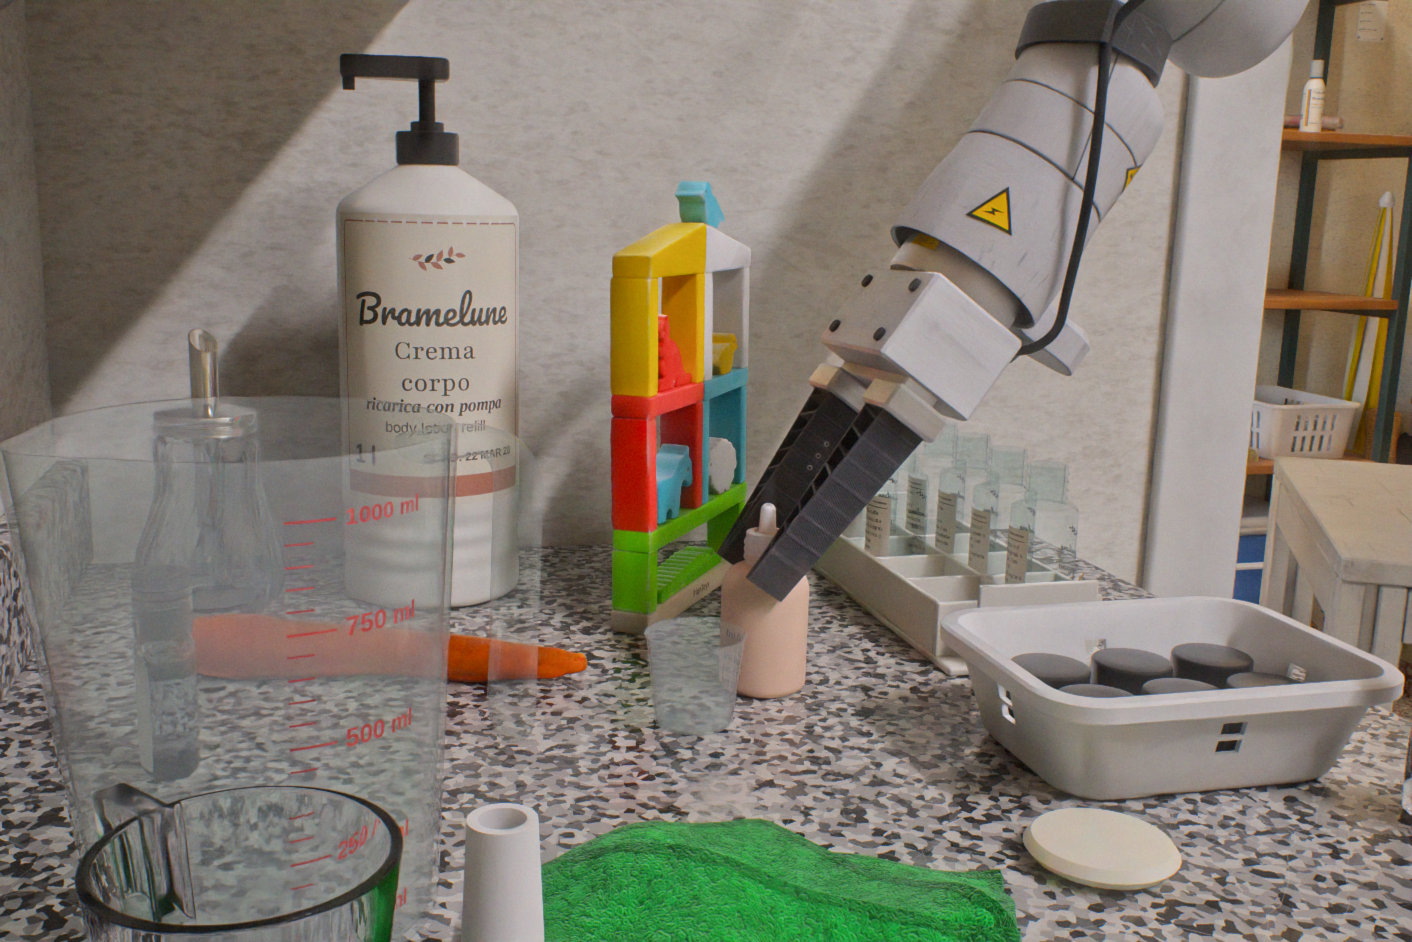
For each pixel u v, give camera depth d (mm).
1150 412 936
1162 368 929
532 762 517
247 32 747
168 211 755
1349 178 3169
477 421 689
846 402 614
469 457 690
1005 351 565
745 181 833
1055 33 570
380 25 764
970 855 453
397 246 661
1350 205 3184
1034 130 564
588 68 797
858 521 759
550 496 842
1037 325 620
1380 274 2991
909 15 839
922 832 468
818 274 857
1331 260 3200
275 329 782
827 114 838
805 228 849
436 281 666
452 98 781
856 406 614
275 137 761
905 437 556
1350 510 1020
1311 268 3191
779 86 827
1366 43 3110
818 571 790
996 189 560
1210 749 494
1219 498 951
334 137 769
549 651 598
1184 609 593
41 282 741
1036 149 562
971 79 857
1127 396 929
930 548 738
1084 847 437
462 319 674
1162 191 906
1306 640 553
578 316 824
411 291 665
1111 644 583
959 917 365
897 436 556
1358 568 878
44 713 552
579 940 349
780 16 819
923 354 556
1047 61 572
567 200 809
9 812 465
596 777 506
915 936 355
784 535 563
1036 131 563
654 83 808
